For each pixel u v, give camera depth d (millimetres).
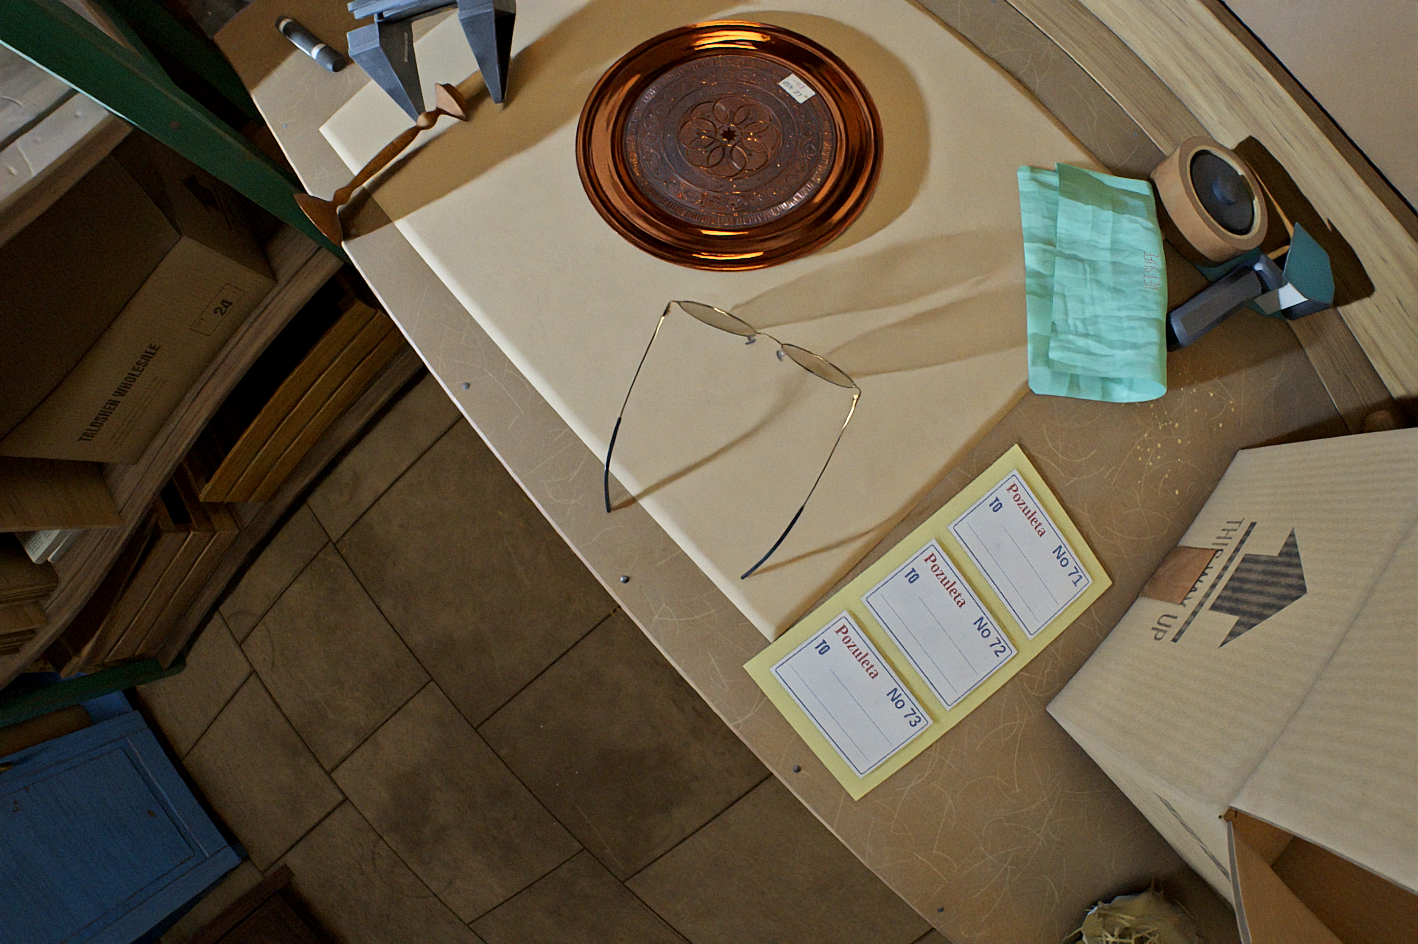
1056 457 415
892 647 408
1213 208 374
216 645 1261
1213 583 338
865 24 434
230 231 693
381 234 427
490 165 427
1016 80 431
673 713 1253
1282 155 375
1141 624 379
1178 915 348
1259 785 194
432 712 1254
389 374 1191
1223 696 261
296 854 1232
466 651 1261
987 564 409
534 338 421
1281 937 169
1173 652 327
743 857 1235
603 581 413
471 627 1263
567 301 422
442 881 1231
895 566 411
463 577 1269
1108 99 431
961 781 404
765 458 416
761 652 408
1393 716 155
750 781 1244
